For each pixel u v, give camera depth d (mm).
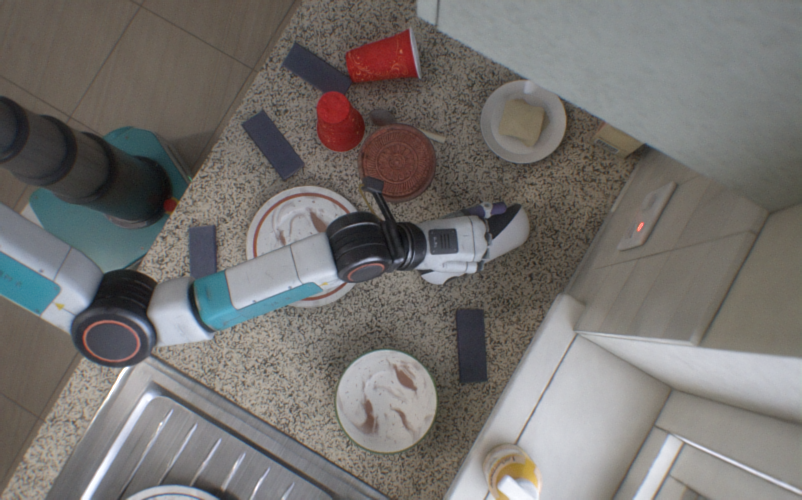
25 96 2074
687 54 392
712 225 617
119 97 2065
